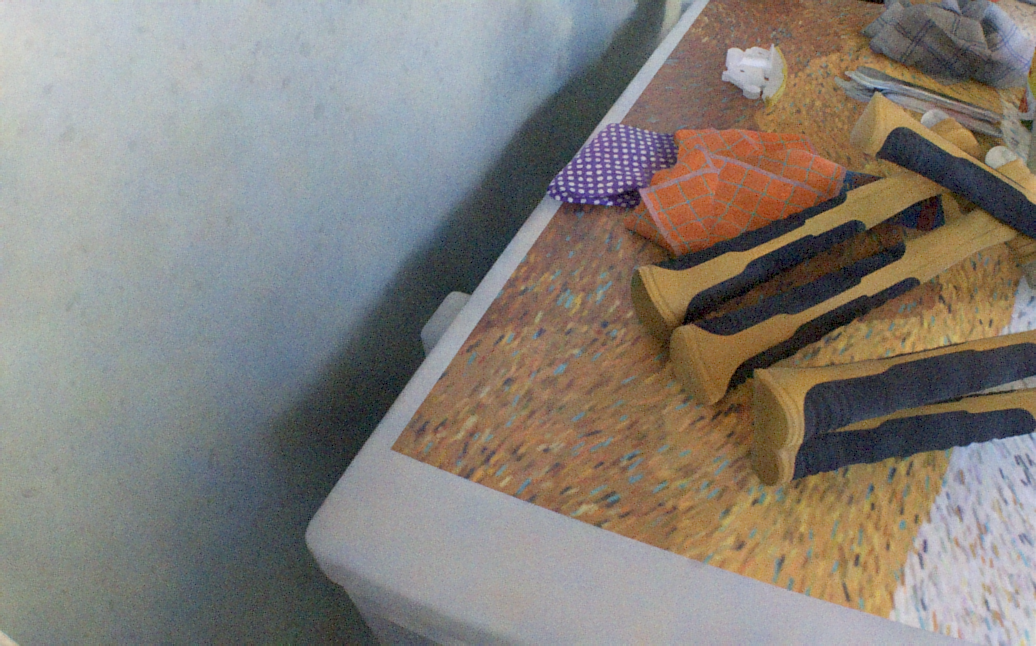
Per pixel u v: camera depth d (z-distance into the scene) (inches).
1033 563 14.01
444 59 23.81
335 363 23.13
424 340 21.32
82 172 12.94
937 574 14.20
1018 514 14.88
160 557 17.64
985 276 20.03
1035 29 31.93
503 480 16.63
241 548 20.84
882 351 18.41
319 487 24.03
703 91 27.19
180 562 18.41
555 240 21.87
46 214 12.41
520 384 18.42
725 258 18.77
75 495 14.62
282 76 17.40
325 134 19.62
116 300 14.65
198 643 19.73
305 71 18.10
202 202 16.27
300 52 17.70
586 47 34.26
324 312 21.90
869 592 14.14
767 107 26.33
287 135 18.26
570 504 16.13
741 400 17.70
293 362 21.14
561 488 16.41
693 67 28.48
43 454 13.58
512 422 17.67
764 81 27.14
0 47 10.35
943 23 27.99
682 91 27.23
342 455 24.87
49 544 14.08
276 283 19.55
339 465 24.85
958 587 13.93
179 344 16.77
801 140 24.30
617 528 15.67
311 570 24.76
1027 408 15.28
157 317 15.90
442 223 26.88
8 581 13.07
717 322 17.18
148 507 16.91
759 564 14.84
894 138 17.24
